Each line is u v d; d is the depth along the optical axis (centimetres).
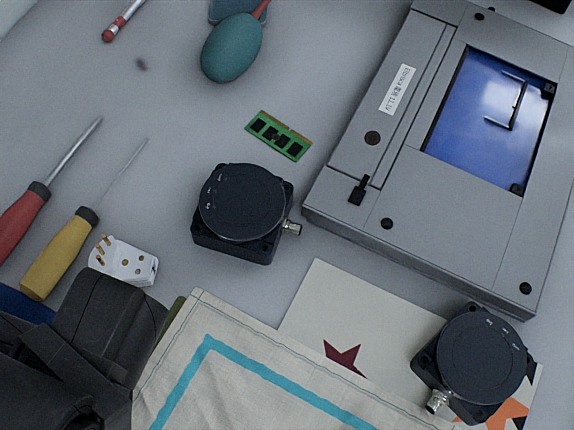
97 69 61.3
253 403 46.5
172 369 47.8
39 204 52.8
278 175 56.3
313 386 47.2
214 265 52.2
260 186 51.1
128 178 55.7
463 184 53.2
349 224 51.1
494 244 50.7
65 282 51.0
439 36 61.0
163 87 60.4
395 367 48.4
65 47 62.6
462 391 43.7
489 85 59.7
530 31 62.0
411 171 53.6
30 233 52.9
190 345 48.7
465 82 59.7
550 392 47.9
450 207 52.1
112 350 29.7
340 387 47.3
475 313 46.4
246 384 47.2
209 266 52.1
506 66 60.9
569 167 54.4
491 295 48.8
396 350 49.0
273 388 47.1
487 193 52.9
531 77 60.4
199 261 52.3
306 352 48.6
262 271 52.0
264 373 47.6
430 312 50.5
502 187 54.4
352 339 49.3
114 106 59.3
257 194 50.8
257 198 50.6
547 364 49.0
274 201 50.6
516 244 50.7
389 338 49.4
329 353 48.8
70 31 63.7
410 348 49.1
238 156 57.0
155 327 32.7
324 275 51.7
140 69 61.4
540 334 50.1
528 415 47.1
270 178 51.5
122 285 30.4
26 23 64.2
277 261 52.5
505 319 50.7
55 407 22.3
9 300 50.0
